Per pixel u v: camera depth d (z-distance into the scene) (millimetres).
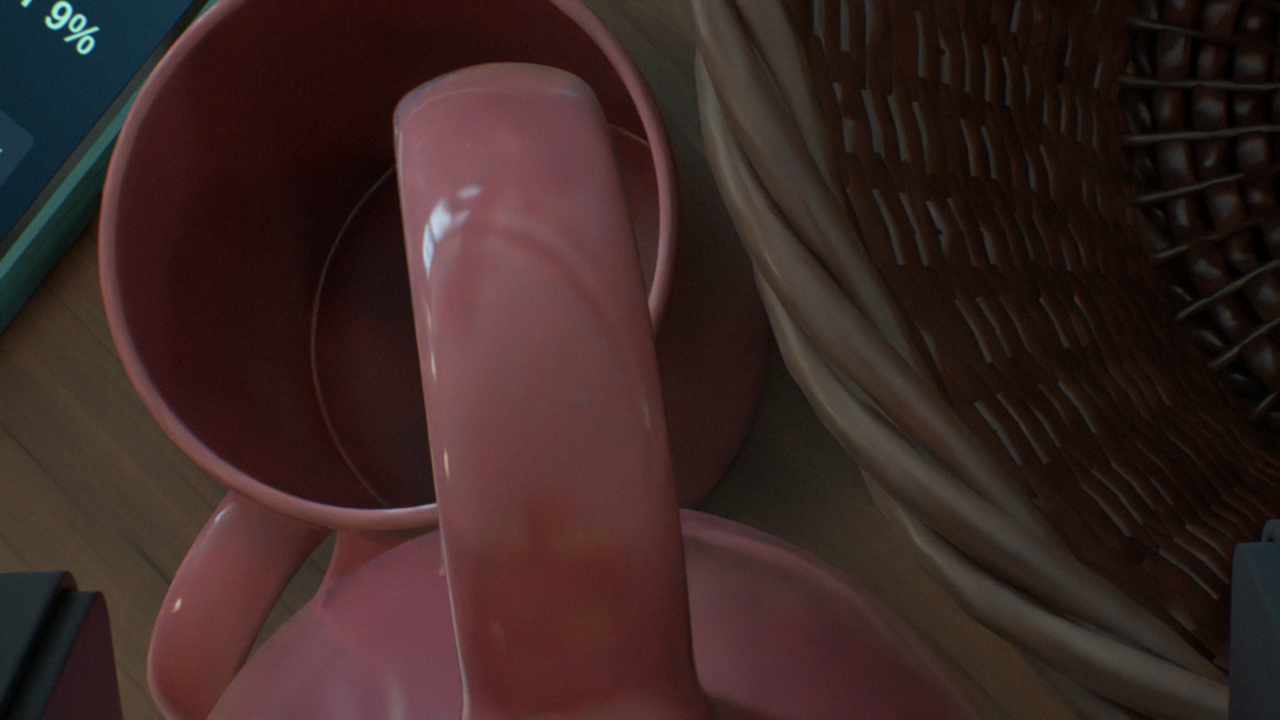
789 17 333
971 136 388
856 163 356
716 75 331
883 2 371
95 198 481
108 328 486
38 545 483
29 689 162
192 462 480
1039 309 385
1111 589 318
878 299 328
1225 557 371
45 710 160
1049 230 402
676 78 476
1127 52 453
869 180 358
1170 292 447
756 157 329
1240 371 443
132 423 483
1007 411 355
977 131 390
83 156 477
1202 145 446
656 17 478
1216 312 442
